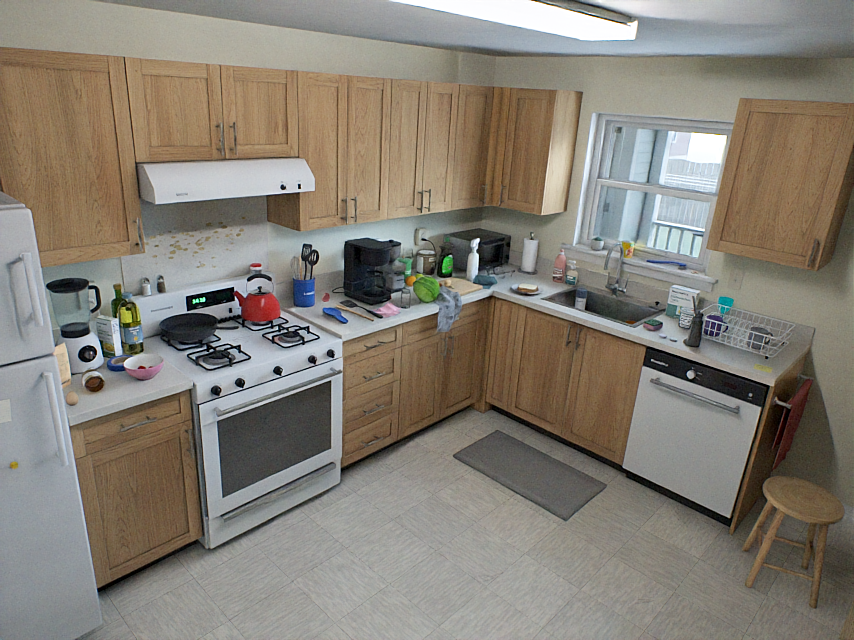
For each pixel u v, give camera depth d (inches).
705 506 123.85
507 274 164.06
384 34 119.98
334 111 117.56
